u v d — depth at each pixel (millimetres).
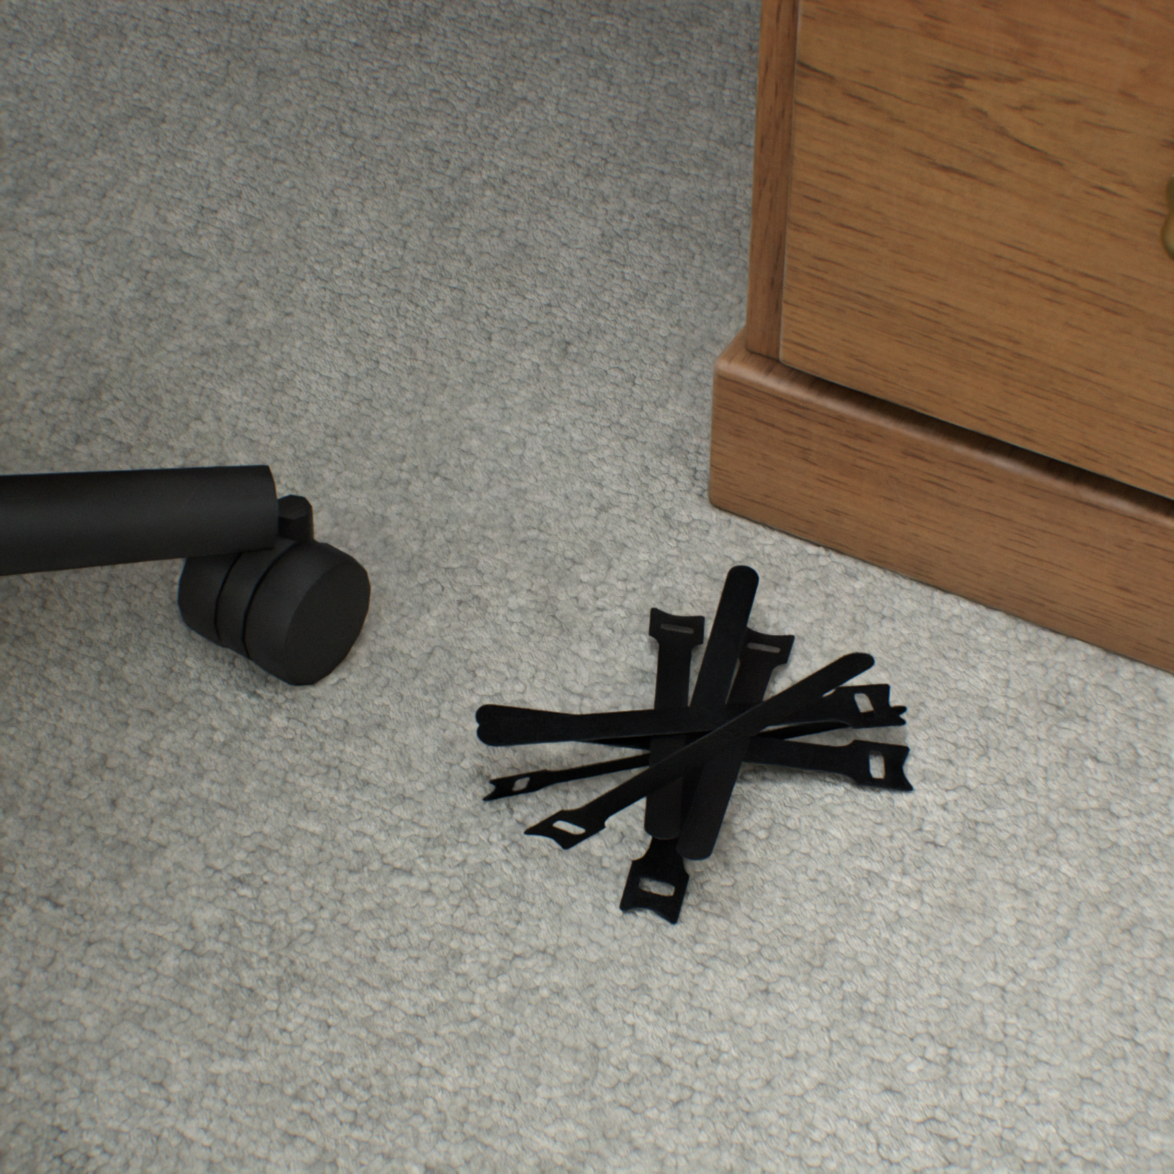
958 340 1187
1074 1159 1082
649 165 1472
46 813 1188
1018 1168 1079
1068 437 1188
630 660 1247
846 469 1260
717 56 1533
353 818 1188
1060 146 1118
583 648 1251
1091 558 1227
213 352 1376
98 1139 1084
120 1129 1087
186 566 1223
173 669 1241
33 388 1358
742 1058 1111
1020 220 1143
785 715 1107
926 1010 1126
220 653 1248
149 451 1330
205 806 1191
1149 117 1094
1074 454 1192
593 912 1157
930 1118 1093
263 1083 1102
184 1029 1118
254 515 1190
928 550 1264
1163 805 1195
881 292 1192
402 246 1428
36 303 1398
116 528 1174
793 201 1187
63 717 1223
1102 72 1093
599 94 1511
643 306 1400
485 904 1159
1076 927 1153
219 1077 1103
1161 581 1217
